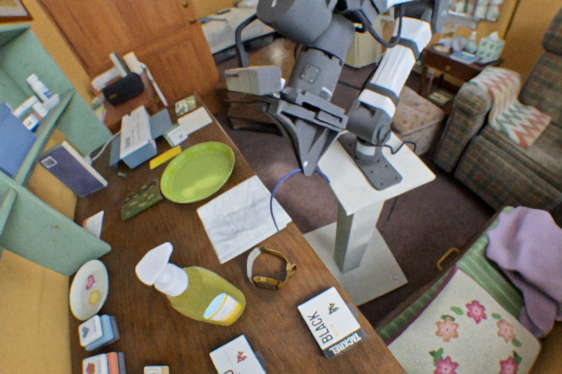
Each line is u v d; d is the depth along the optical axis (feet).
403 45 1.089
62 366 1.071
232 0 13.552
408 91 4.104
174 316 1.218
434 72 5.624
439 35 5.234
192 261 1.426
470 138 3.182
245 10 9.820
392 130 3.890
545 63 2.396
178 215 1.683
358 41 6.661
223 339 1.103
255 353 0.994
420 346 1.333
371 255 3.608
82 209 2.007
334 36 0.696
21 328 0.957
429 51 3.915
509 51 3.811
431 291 1.845
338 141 1.861
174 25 4.748
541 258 1.478
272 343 1.055
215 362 0.985
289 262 1.311
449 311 1.401
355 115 1.338
